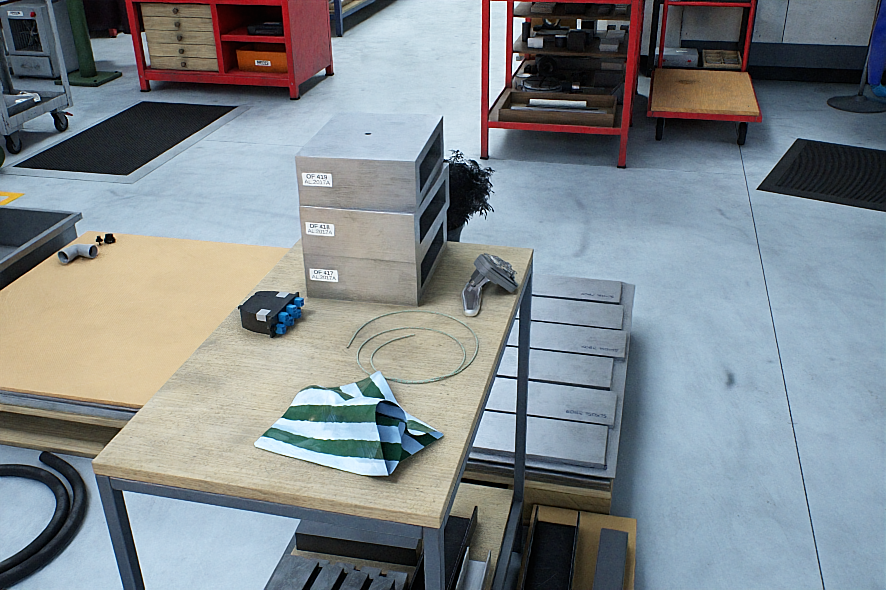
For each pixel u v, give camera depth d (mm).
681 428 2475
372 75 6190
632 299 2777
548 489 2063
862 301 3124
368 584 1687
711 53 5725
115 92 5875
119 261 3054
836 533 2097
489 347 1381
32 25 6192
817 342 2879
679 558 2032
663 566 2010
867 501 2195
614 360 2454
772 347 2855
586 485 2046
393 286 1493
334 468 1121
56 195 4178
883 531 2100
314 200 1450
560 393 2289
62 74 4974
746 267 3381
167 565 2035
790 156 4502
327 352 1375
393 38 7315
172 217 3913
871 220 3770
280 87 5929
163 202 4077
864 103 5271
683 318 3034
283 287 1576
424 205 1480
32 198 4147
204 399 1264
